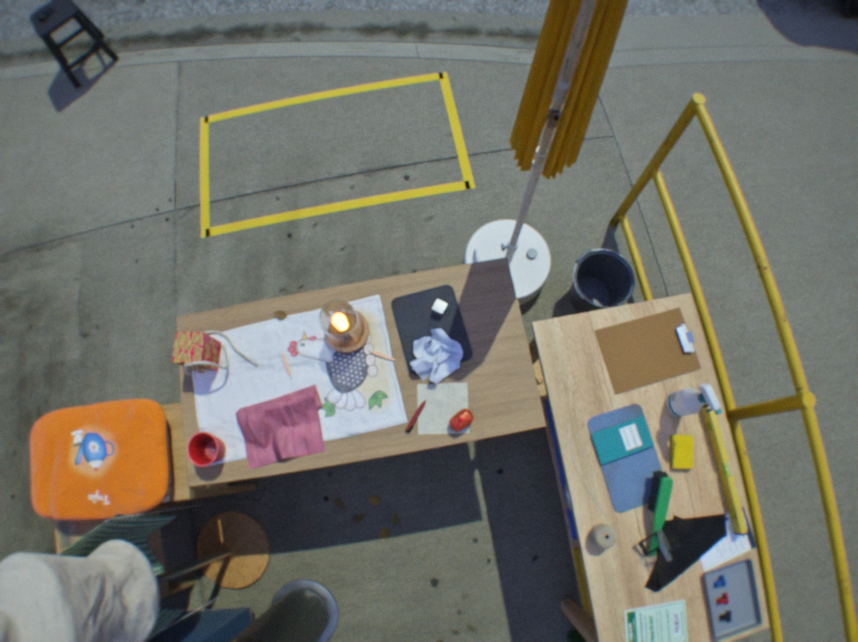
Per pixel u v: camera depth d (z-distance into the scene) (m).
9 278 2.535
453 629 2.080
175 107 2.806
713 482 1.546
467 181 2.640
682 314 1.696
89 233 2.597
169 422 1.674
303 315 1.708
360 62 2.863
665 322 1.686
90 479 1.523
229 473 1.573
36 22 2.495
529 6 2.980
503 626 2.080
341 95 2.799
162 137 2.751
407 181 2.644
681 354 1.657
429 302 1.713
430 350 1.645
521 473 2.256
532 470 2.259
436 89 2.802
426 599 2.116
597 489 1.550
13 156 2.759
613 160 2.673
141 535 1.719
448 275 1.742
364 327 1.667
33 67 2.958
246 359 1.664
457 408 1.623
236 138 2.734
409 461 2.275
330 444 1.597
